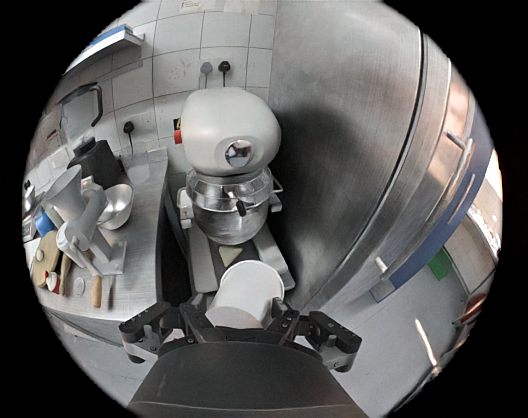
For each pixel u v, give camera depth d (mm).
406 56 123
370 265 395
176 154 750
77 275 261
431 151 166
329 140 407
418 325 861
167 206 835
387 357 729
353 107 299
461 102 103
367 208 335
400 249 496
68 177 199
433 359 489
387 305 1087
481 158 252
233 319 135
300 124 511
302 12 268
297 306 779
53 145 335
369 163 306
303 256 657
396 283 932
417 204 257
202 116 300
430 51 68
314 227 555
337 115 353
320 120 417
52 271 203
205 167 343
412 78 141
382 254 376
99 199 290
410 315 964
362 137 305
